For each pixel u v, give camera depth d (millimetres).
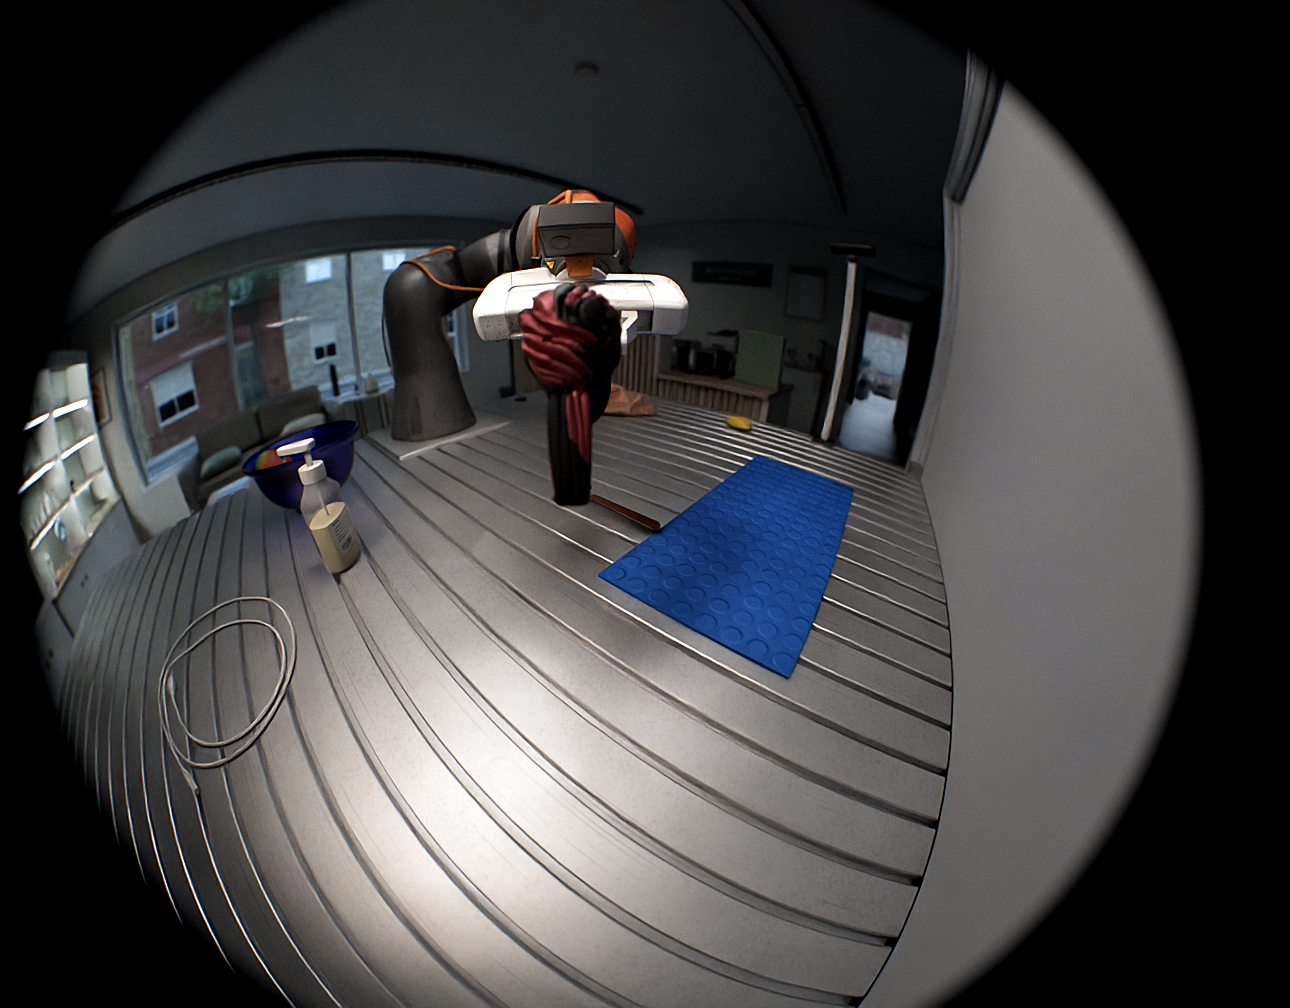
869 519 521
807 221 2447
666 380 2007
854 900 98
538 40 443
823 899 107
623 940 103
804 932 89
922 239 1736
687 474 641
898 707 234
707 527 480
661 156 1670
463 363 3900
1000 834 55
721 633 319
